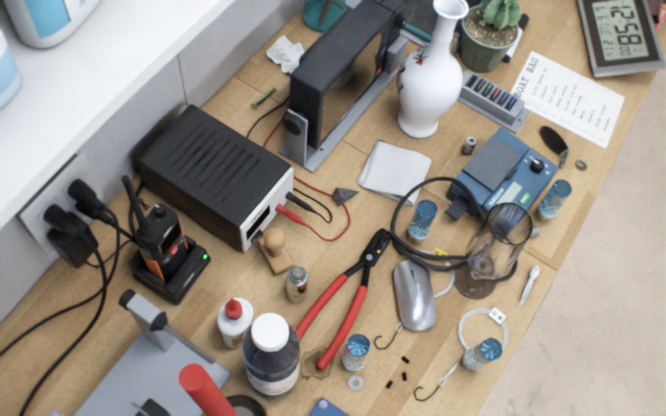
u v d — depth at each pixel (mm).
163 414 775
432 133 1138
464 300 1006
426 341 972
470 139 1108
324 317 978
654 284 2044
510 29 1158
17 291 939
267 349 739
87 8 553
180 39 565
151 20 567
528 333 1941
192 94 1092
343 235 1042
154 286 954
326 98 956
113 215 829
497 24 1113
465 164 1119
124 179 732
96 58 544
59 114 515
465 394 939
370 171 1090
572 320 1969
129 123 973
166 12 572
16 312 944
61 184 820
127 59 545
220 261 1007
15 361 910
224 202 952
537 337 1937
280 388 852
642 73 1254
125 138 986
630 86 1235
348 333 970
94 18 565
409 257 1014
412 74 1010
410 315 971
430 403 930
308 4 1252
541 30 1282
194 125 1010
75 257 863
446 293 1009
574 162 1139
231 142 1000
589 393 1866
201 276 994
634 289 2031
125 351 914
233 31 1092
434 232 1056
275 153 1102
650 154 2283
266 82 1169
